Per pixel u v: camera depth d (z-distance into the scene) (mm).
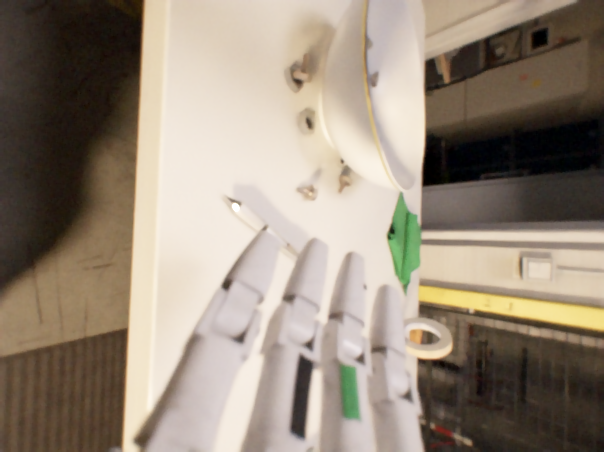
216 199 194
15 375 619
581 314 752
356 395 65
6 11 601
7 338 610
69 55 692
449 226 1121
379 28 311
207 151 188
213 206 192
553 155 3008
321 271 88
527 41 3277
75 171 706
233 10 205
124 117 799
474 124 3619
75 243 708
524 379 3470
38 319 652
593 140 2810
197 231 182
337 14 343
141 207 205
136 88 825
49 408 668
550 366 3324
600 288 774
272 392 55
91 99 732
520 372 3509
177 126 169
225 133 200
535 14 948
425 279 1087
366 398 68
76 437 713
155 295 160
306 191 275
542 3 895
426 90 3198
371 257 458
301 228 284
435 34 1083
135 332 203
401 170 364
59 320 684
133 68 817
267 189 239
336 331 79
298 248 280
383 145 385
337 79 229
